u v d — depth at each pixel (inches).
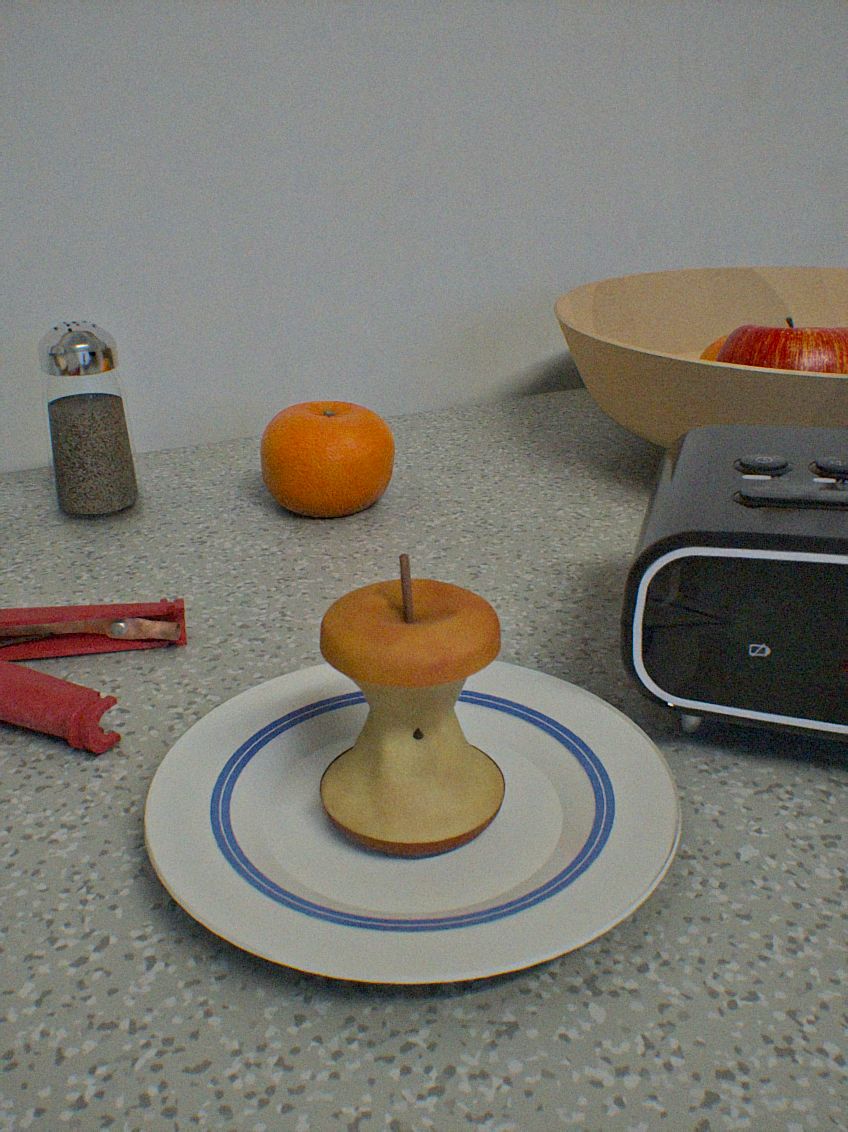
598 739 12.30
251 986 9.65
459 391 27.06
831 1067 8.81
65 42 20.58
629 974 9.73
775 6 26.94
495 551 18.34
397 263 25.10
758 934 10.17
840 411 17.40
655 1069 8.81
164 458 22.98
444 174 24.81
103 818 11.86
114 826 11.73
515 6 24.09
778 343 19.44
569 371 28.26
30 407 22.74
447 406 27.06
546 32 24.62
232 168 22.74
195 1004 9.47
